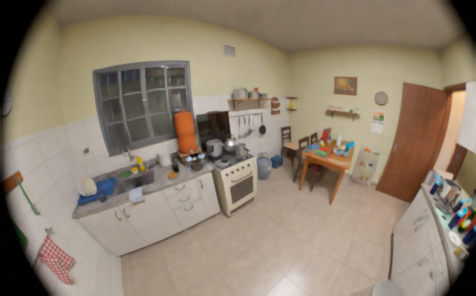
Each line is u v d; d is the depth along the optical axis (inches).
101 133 31.41
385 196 54.98
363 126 70.08
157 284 23.30
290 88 111.76
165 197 39.92
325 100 89.26
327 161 58.77
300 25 50.08
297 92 107.41
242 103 79.07
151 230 36.47
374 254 26.58
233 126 79.10
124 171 40.84
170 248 40.59
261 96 80.42
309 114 104.63
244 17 46.22
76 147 23.20
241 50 66.90
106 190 26.61
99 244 19.50
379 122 59.41
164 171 46.06
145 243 34.57
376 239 32.55
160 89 46.43
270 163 91.58
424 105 27.59
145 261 30.75
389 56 39.31
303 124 112.29
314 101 97.25
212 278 30.96
